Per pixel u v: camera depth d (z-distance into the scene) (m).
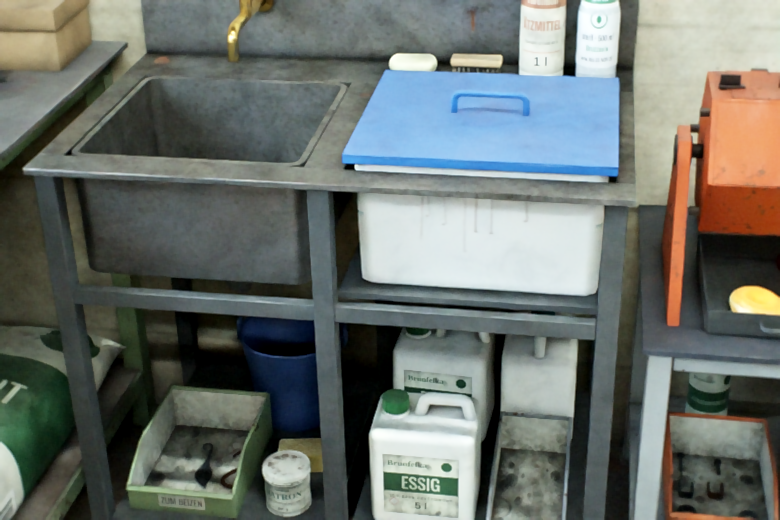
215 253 2.026
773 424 2.502
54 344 2.521
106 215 2.028
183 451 2.458
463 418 2.186
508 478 2.359
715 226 1.997
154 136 2.352
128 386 2.675
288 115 2.303
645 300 2.085
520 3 2.272
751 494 2.301
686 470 2.369
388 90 2.145
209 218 1.997
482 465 2.403
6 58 2.294
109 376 2.708
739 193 1.912
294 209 1.965
